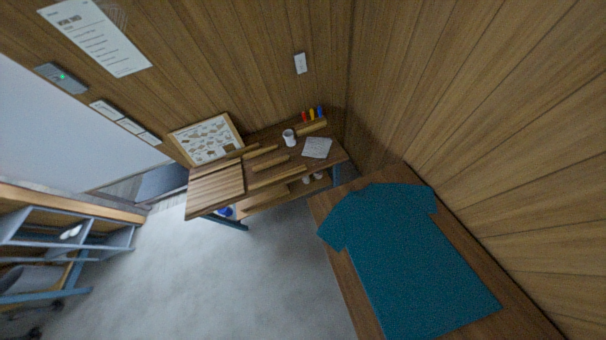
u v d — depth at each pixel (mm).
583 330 506
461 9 501
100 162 1388
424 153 856
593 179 386
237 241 1726
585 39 333
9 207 1271
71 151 1241
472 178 662
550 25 365
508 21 421
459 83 581
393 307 663
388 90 940
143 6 708
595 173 381
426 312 639
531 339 560
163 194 2003
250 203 1583
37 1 618
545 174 460
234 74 1036
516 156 505
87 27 703
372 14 845
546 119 421
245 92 1151
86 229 1567
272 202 1643
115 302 1614
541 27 378
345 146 2058
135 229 2048
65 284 1586
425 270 709
